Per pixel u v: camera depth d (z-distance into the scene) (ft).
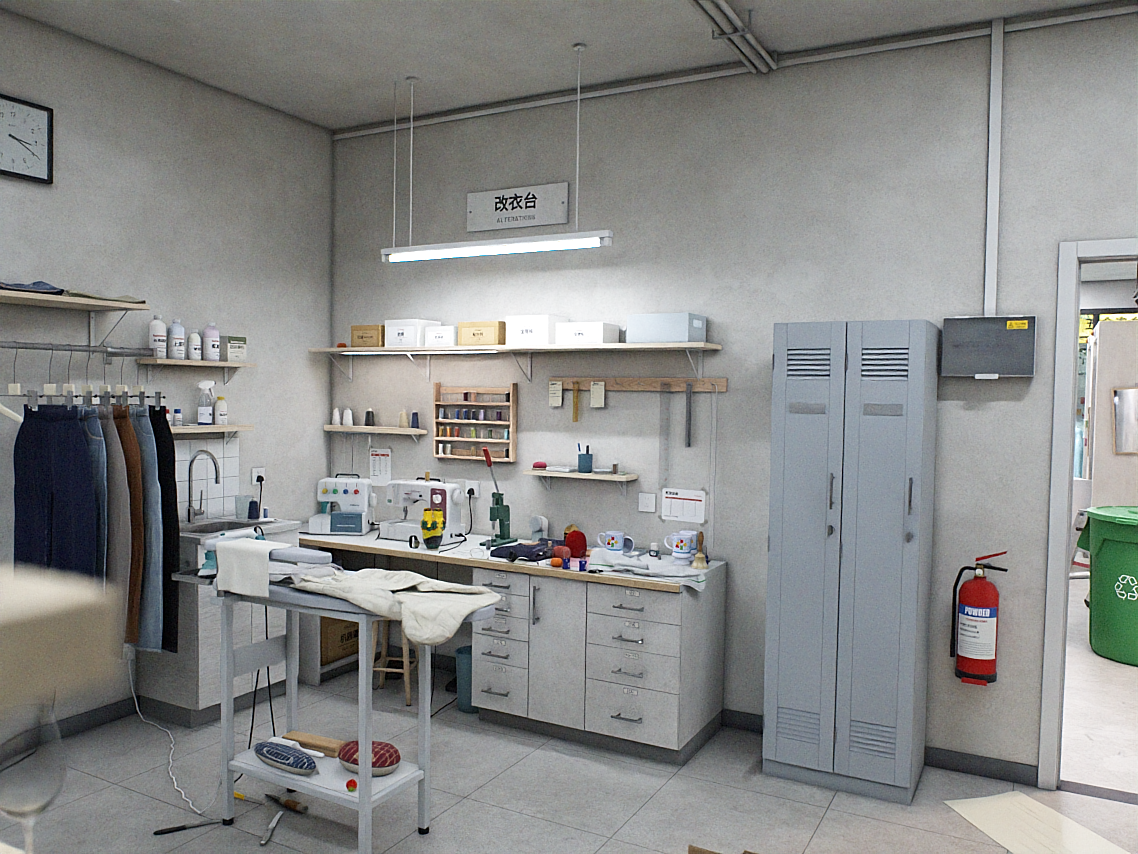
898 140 11.927
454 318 15.507
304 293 16.232
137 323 13.265
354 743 9.881
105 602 0.736
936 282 11.753
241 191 14.887
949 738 11.829
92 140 12.529
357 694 14.467
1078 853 9.603
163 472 11.938
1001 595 11.480
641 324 13.026
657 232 13.640
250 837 9.763
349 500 15.227
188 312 14.052
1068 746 12.654
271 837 9.773
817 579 11.170
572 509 14.490
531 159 14.674
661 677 11.761
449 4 11.159
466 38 12.238
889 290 12.041
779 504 11.376
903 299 11.958
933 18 11.307
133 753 11.943
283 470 15.928
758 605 13.042
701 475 13.410
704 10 10.745
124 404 11.532
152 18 11.660
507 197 14.870
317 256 16.487
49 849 9.395
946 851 9.672
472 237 15.278
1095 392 25.364
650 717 11.854
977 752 11.666
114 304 11.857
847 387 10.928
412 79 13.777
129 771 11.377
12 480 11.710
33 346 10.851
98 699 12.893
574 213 14.319
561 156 14.403
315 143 16.339
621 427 14.026
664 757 11.978
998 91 11.267
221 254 14.574
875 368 10.766
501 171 14.960
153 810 10.336
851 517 10.948
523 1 11.044
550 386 14.489
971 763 11.675
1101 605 17.092
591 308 14.220
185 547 12.785
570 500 14.503
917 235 11.849
